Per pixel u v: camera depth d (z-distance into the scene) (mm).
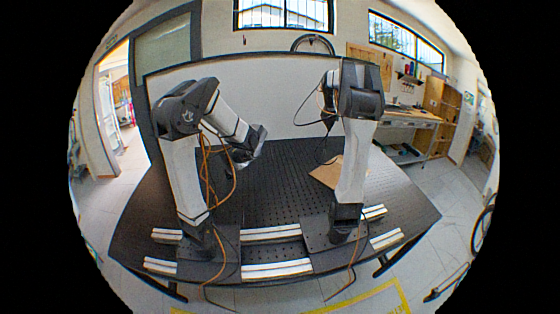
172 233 432
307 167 836
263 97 936
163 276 318
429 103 1849
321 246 415
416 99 1974
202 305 712
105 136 1470
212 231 349
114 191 1511
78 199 954
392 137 2283
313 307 772
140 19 783
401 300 641
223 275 338
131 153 2473
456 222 1076
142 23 840
